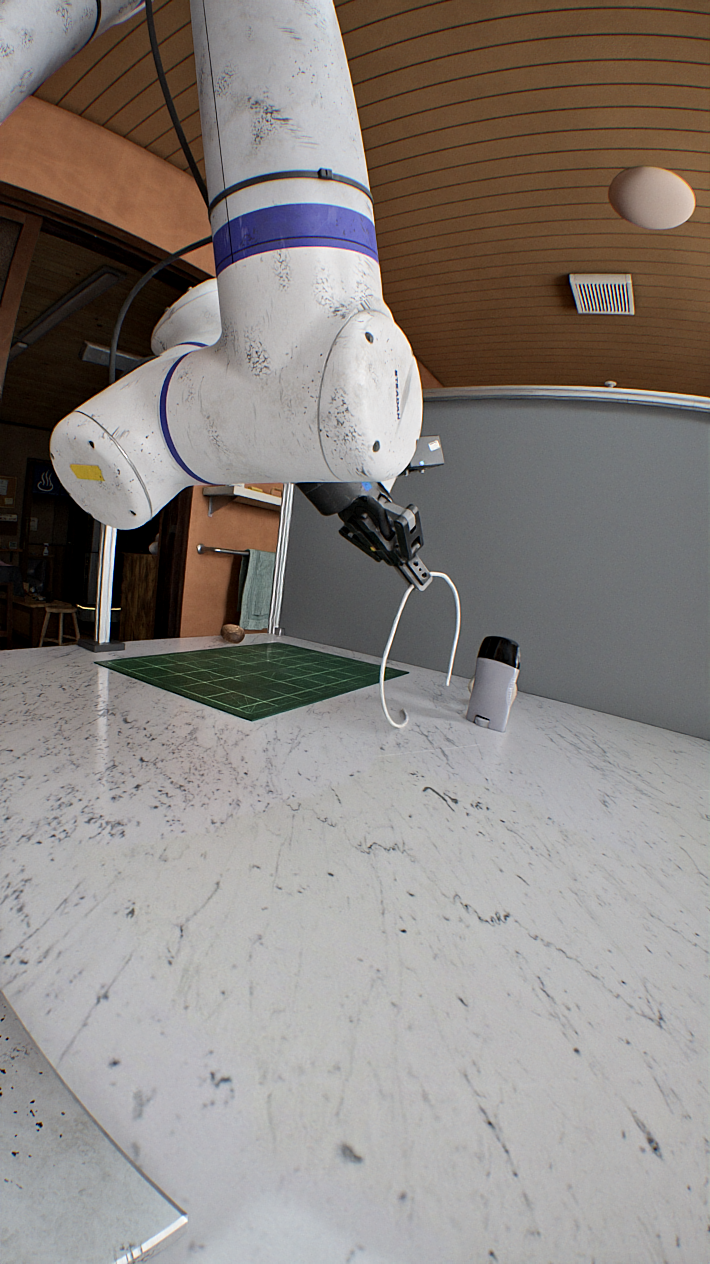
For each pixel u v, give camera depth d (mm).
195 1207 79
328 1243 69
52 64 140
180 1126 106
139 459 291
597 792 385
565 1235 58
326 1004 164
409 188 1263
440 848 288
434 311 2217
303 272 195
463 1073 128
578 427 677
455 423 826
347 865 264
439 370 3011
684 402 531
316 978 178
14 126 777
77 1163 77
